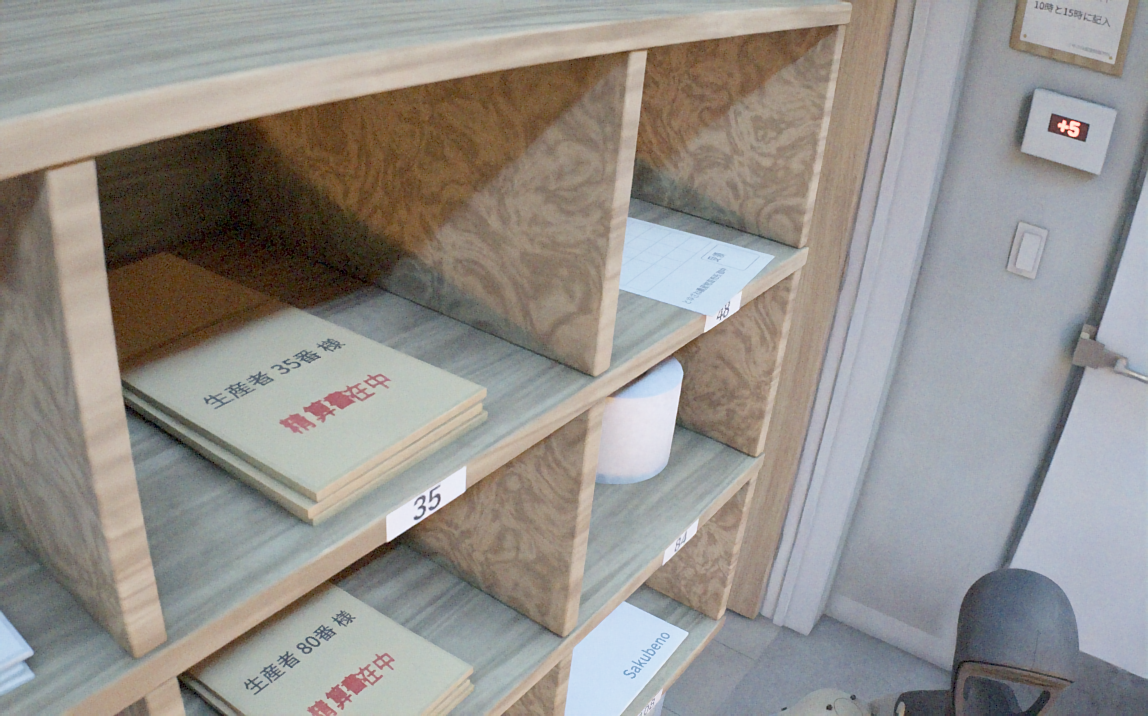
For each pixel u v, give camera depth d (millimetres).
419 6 316
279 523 298
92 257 191
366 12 297
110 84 189
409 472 330
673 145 593
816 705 877
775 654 2505
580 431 416
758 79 544
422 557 517
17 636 230
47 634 240
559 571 455
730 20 390
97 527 218
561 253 390
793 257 556
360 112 432
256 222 508
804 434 2362
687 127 583
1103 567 2035
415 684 418
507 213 400
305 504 296
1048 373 2061
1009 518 2230
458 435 352
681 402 657
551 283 398
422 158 418
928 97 1912
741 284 508
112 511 216
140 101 185
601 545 540
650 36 342
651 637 679
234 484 313
